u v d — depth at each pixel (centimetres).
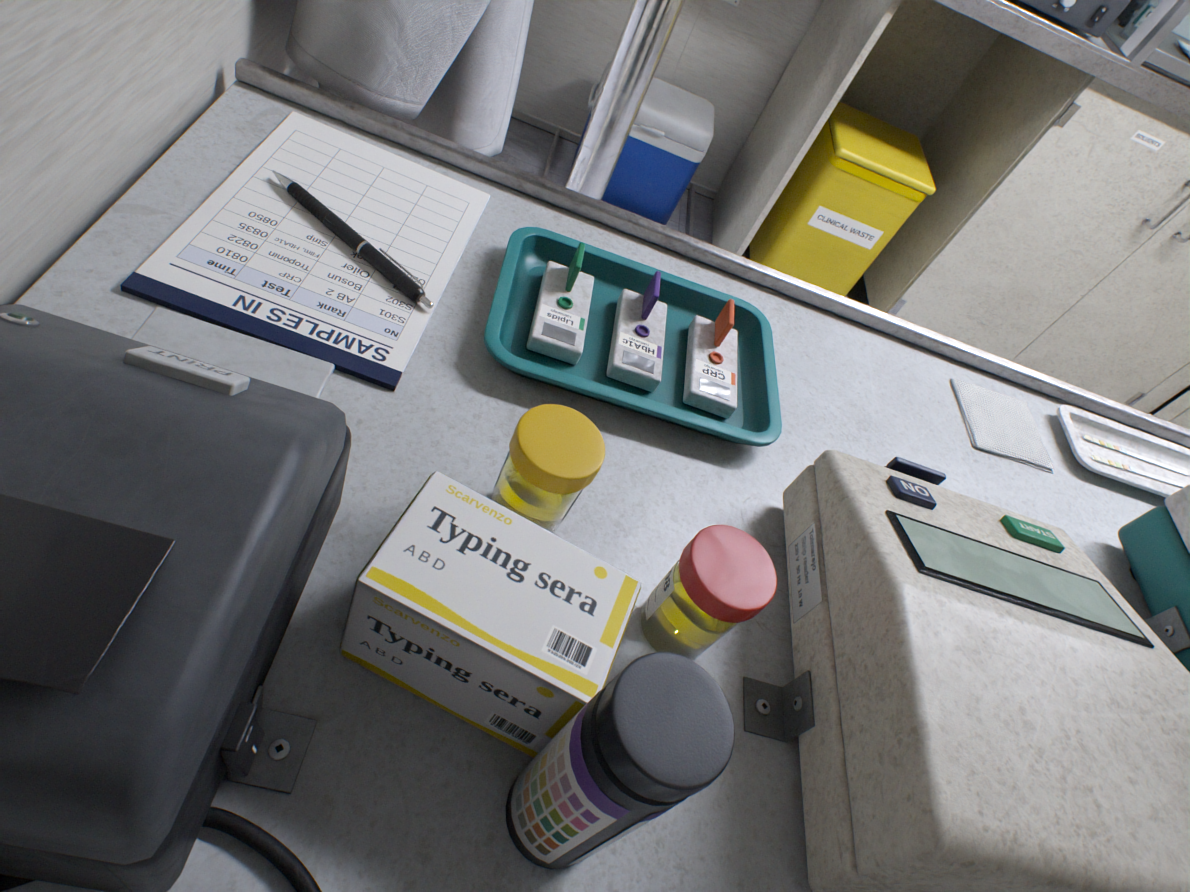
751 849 34.1
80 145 41.0
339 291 45.3
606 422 47.0
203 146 49.4
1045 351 219.1
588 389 45.4
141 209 44.3
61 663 17.4
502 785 32.1
